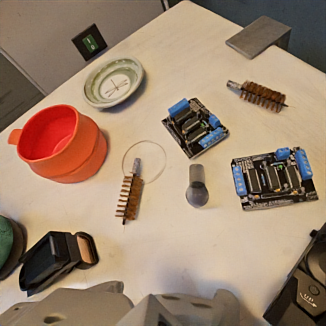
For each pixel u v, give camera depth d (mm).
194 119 256
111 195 266
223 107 276
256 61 294
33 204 293
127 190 242
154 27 390
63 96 376
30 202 296
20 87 850
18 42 404
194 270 207
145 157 276
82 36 459
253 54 293
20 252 257
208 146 245
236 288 191
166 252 221
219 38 332
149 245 228
